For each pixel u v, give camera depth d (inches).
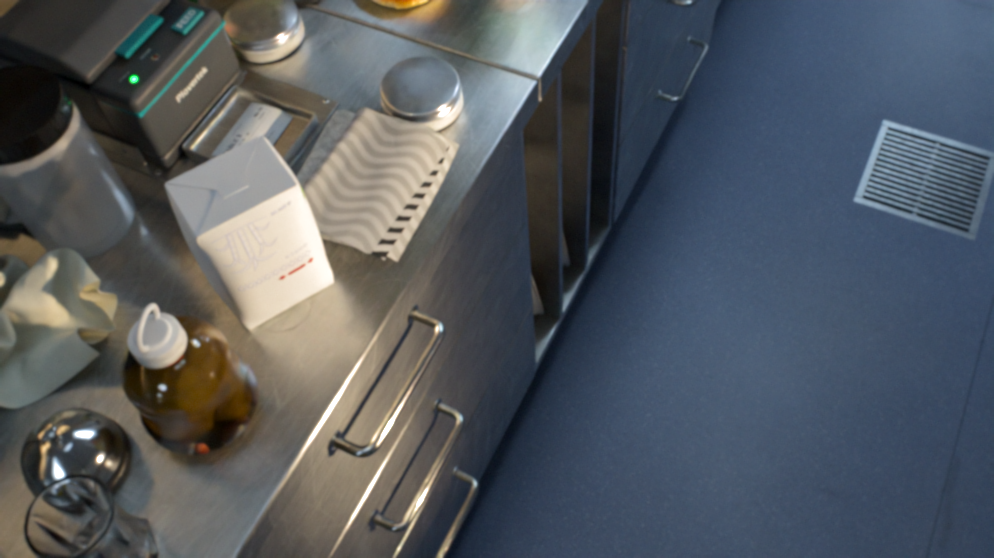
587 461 69.61
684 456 69.45
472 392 53.57
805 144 84.62
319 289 36.52
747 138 85.32
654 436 70.40
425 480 46.05
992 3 92.97
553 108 50.39
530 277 57.05
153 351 29.20
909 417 70.21
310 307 36.27
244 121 41.04
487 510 68.00
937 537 65.38
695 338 74.65
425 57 41.37
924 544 65.17
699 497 67.74
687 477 68.58
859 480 67.83
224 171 32.18
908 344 73.45
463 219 39.54
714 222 80.55
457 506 59.50
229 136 40.66
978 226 79.00
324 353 35.16
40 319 35.43
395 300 36.26
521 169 47.53
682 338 74.71
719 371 73.01
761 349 73.84
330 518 40.42
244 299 34.24
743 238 79.52
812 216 80.38
